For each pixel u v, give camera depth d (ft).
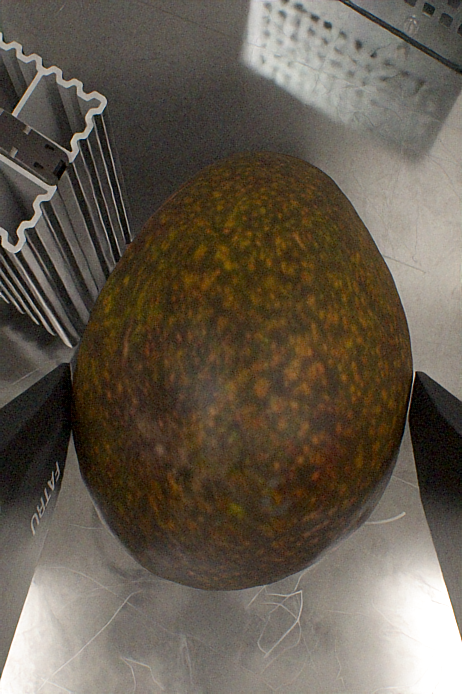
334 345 0.334
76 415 0.388
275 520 0.326
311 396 0.323
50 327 0.779
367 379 0.343
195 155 1.001
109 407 0.354
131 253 0.389
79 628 0.818
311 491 0.327
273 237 0.347
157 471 0.338
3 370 0.910
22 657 0.809
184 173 0.993
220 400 0.320
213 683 0.801
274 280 0.334
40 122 0.642
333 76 1.039
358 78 1.038
